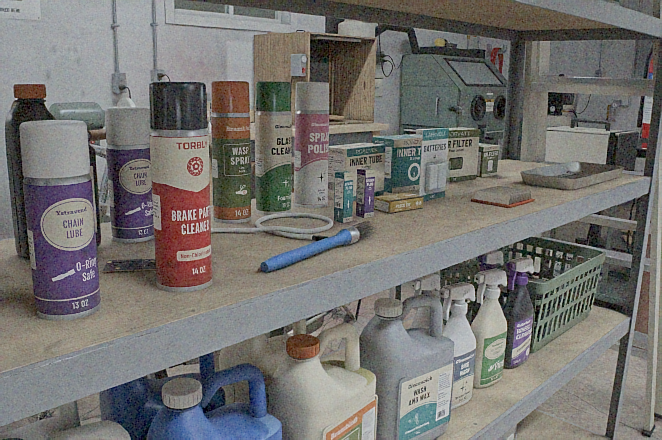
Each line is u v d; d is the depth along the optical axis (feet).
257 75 12.895
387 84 16.335
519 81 6.384
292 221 3.499
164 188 2.226
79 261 2.006
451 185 4.820
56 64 10.061
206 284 2.369
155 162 2.224
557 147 10.359
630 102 19.742
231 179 3.365
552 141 10.405
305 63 11.806
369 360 3.557
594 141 9.896
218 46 12.307
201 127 2.231
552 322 5.151
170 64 11.602
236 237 3.125
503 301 4.979
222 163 3.348
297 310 2.423
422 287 4.121
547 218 3.992
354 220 3.555
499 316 4.414
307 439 2.950
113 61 10.773
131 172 2.910
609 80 6.011
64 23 10.030
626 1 19.313
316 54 13.622
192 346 2.079
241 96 3.291
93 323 2.001
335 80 14.041
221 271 2.574
